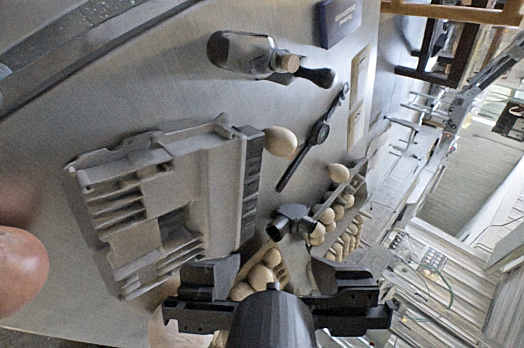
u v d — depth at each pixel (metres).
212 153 0.261
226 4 0.238
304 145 0.470
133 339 0.370
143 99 0.225
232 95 0.298
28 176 0.184
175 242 0.302
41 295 0.232
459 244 3.536
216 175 0.280
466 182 5.960
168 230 0.311
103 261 0.261
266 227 0.480
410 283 3.419
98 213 0.206
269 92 0.340
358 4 0.370
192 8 0.218
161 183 0.239
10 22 0.123
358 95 0.542
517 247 2.524
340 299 0.167
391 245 2.708
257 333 0.124
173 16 0.211
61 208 0.213
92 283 0.272
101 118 0.206
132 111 0.223
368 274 0.176
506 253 2.775
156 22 0.207
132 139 0.227
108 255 0.259
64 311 0.259
